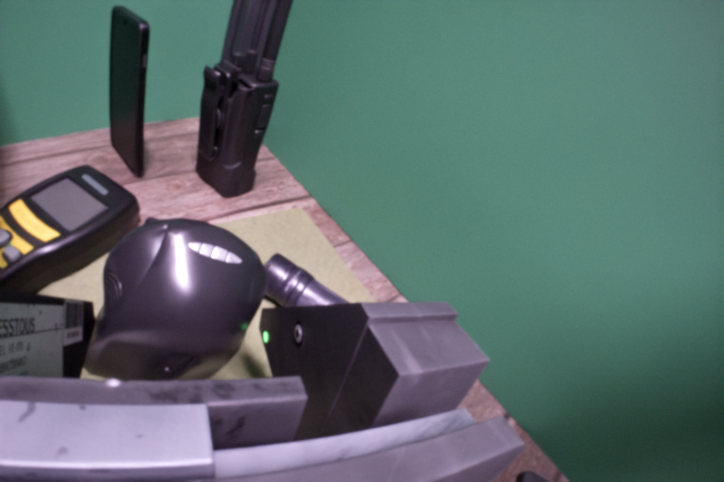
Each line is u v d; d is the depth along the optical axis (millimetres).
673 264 158
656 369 176
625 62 148
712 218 137
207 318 110
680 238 152
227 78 246
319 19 295
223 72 246
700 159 134
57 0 205
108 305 106
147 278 103
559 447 241
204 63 356
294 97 351
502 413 269
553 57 176
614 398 201
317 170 358
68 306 87
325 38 297
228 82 249
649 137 152
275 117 384
